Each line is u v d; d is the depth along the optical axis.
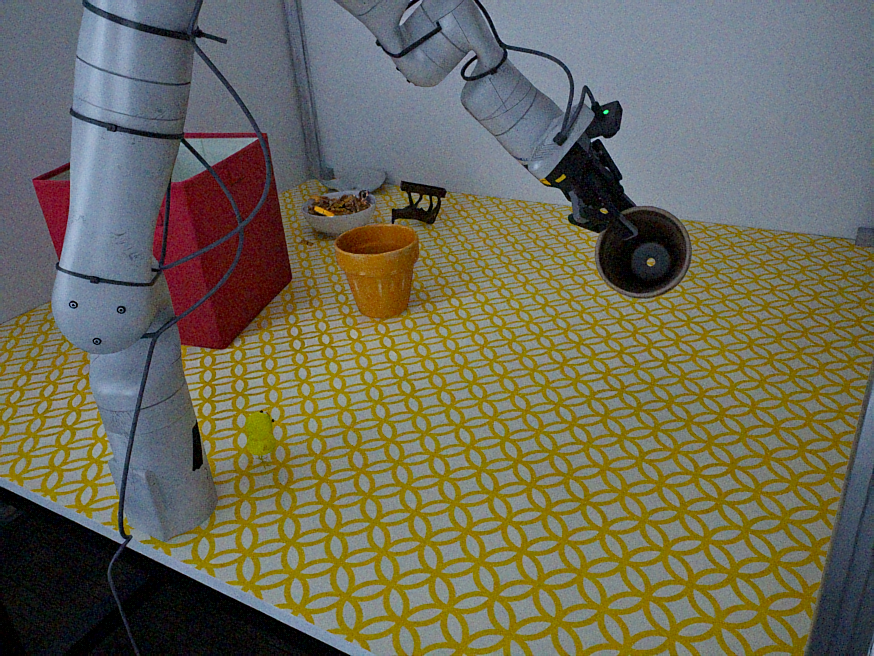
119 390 0.755
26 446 1.017
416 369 1.124
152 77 0.619
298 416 1.036
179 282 1.166
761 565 0.753
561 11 1.518
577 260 1.434
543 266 1.420
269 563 0.799
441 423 0.999
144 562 0.883
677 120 1.498
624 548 0.784
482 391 1.060
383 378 1.108
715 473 0.877
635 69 1.496
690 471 0.882
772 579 0.737
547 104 0.827
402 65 0.772
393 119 1.837
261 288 1.316
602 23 1.489
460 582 0.758
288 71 1.870
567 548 0.789
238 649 1.783
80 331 0.703
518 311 1.266
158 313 0.791
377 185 1.873
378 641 0.703
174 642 1.813
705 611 0.709
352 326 1.258
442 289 1.361
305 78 1.885
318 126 1.961
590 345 1.152
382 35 0.744
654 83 1.489
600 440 0.945
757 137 1.438
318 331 1.251
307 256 1.541
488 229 1.607
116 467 0.815
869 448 0.367
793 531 0.790
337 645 0.719
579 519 0.825
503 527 0.822
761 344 1.121
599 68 1.530
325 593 0.757
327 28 1.817
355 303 1.334
